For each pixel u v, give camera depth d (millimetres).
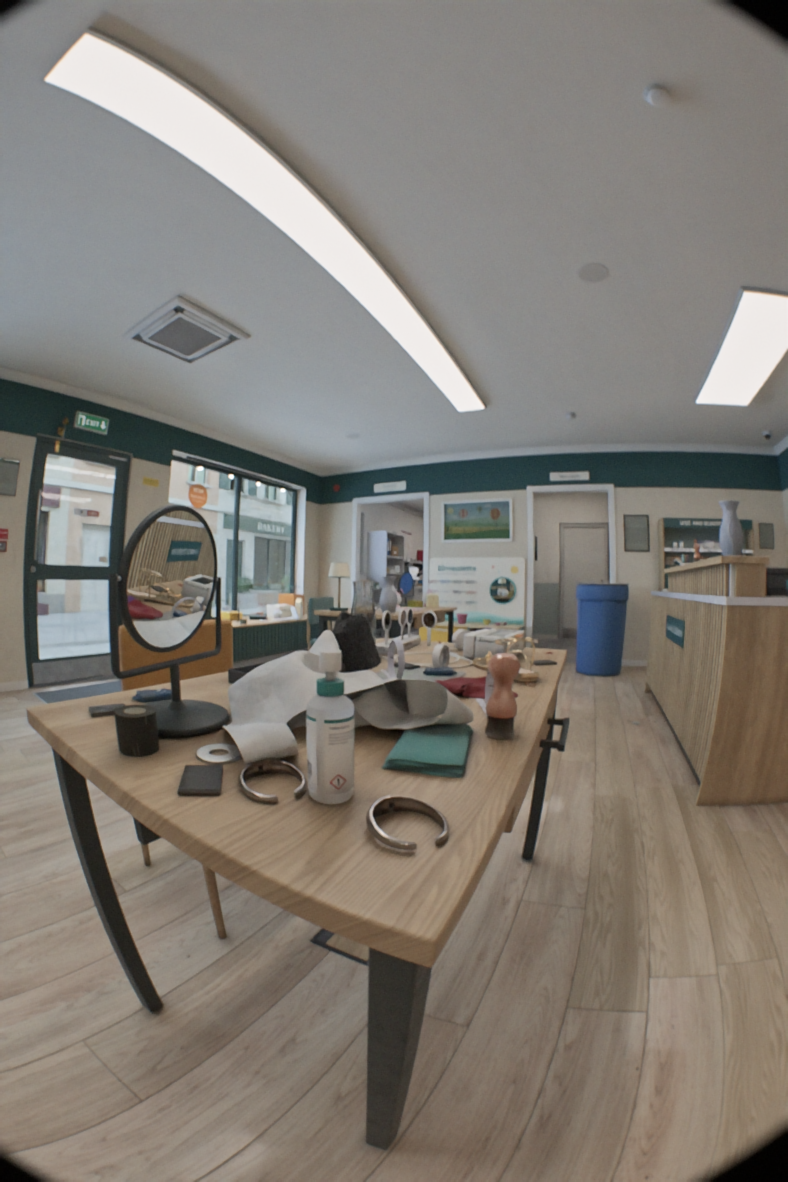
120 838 1173
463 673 908
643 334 2179
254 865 246
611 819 1374
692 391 2776
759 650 1230
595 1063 356
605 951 700
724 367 2209
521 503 5110
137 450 3694
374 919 199
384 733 541
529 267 1780
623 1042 387
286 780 390
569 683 3787
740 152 522
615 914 835
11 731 1845
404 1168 171
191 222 1408
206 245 1604
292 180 1211
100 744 415
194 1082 332
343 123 921
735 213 878
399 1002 219
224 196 1275
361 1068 436
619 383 2961
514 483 5148
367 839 291
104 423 3279
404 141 1019
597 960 675
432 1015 588
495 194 1281
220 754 440
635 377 2799
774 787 1128
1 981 372
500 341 2624
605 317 2103
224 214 1397
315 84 709
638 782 1649
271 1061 434
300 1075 406
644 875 978
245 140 942
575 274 1758
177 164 1012
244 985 651
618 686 3540
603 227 1336
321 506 6552
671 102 455
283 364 3063
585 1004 539
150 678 1106
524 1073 381
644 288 1711
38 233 1119
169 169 1029
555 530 7089
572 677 4038
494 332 2514
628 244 1400
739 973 427
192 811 309
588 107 664
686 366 2419
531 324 2352
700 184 823
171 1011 515
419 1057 465
